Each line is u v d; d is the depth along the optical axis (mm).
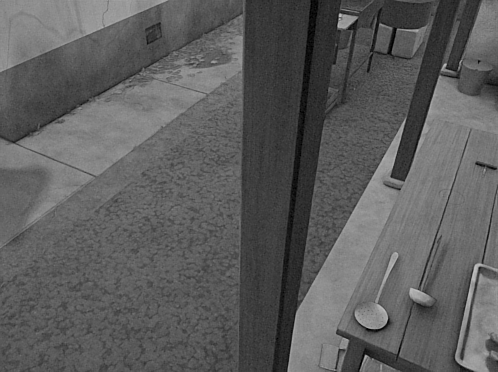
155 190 3121
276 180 775
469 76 4224
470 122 3928
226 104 4084
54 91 3718
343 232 2839
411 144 2984
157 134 3672
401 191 1958
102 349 2182
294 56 632
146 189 3127
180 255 2662
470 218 1833
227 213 2955
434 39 2568
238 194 3107
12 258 2616
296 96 665
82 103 4030
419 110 2834
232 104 4087
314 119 733
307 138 733
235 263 2624
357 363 1536
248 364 1171
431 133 2331
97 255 2648
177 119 3862
